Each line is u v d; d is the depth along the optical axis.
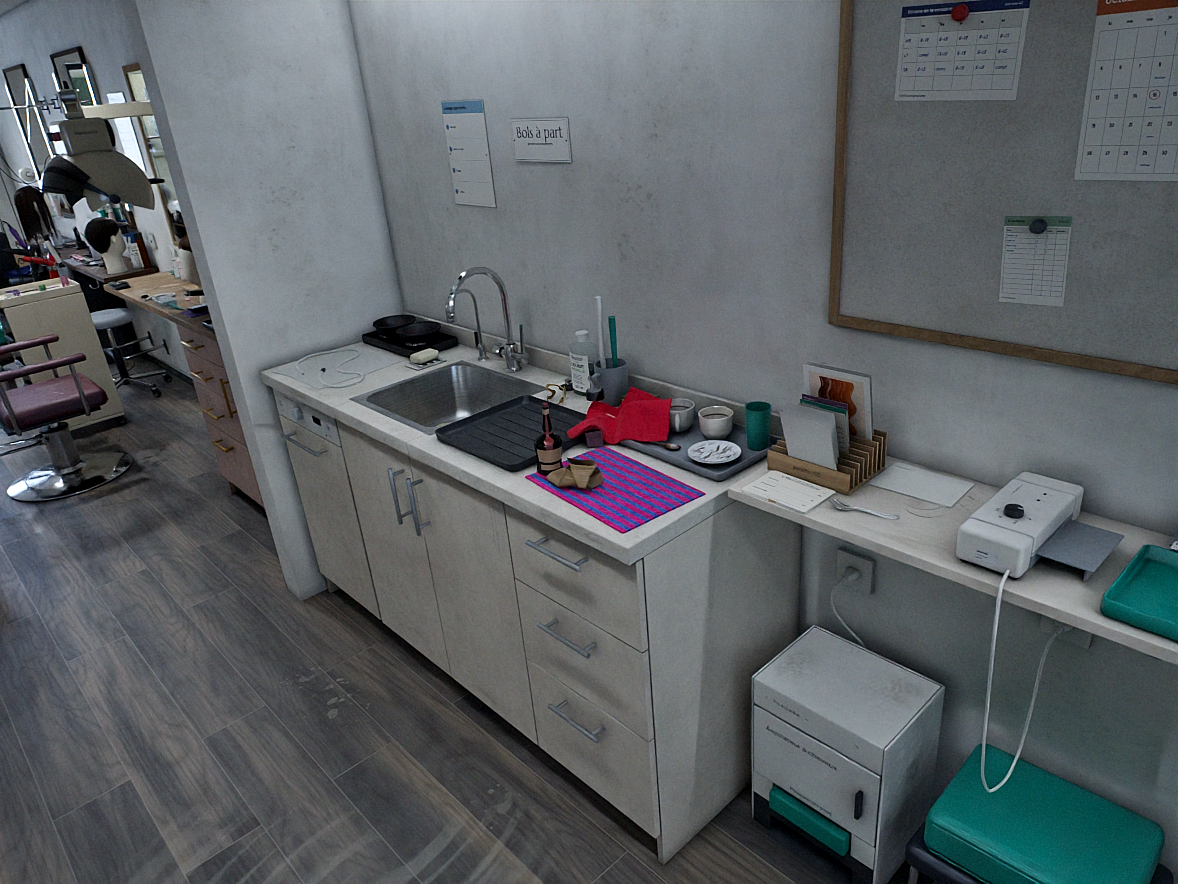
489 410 2.199
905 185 1.508
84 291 5.932
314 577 3.102
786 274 1.778
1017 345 1.454
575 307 2.334
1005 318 1.458
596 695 1.872
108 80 4.664
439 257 2.765
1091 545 1.336
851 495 1.606
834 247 1.651
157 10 2.301
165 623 3.033
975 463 1.607
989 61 1.337
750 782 2.153
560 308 2.386
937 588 1.770
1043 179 1.338
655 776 1.830
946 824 1.583
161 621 3.047
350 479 2.523
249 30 2.474
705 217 1.886
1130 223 1.271
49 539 3.708
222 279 2.603
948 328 1.541
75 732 2.541
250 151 2.563
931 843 1.616
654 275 2.066
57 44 5.150
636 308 2.154
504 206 2.414
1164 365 1.303
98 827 2.197
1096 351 1.368
